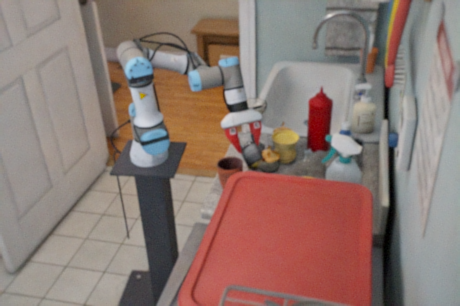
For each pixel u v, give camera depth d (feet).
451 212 2.260
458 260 2.056
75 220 9.427
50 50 8.531
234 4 13.962
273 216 4.116
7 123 7.760
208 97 13.445
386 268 5.065
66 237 9.050
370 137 6.169
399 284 3.907
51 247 8.857
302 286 3.495
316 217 4.085
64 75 8.988
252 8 8.179
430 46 3.517
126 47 5.102
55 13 8.574
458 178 2.185
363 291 3.436
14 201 8.158
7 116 7.743
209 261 3.739
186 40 14.867
